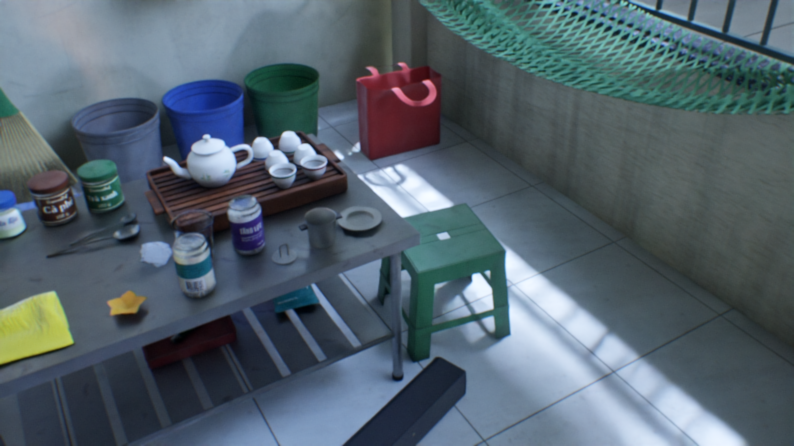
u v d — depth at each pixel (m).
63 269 1.427
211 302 1.336
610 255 2.184
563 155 2.418
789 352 1.828
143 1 2.532
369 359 1.822
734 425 1.633
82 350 1.233
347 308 1.748
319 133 2.901
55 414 1.478
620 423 1.642
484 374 1.774
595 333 1.894
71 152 2.642
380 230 1.531
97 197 1.573
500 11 1.977
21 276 1.410
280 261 1.438
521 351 1.841
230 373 1.569
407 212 2.399
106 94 2.612
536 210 2.401
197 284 1.322
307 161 1.654
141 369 1.802
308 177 1.643
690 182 1.975
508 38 1.774
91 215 1.593
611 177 2.244
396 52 3.067
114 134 2.357
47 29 2.412
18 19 2.353
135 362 1.601
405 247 1.517
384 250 1.488
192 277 1.312
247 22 2.767
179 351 1.589
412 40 2.939
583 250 2.207
